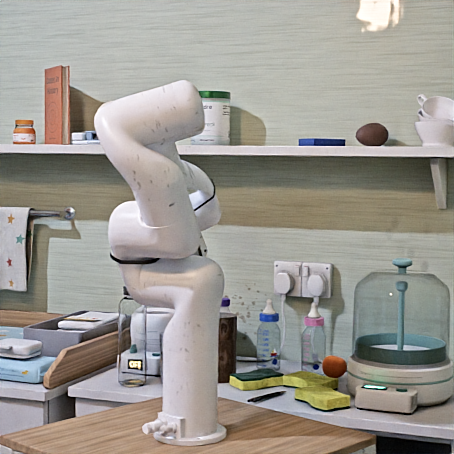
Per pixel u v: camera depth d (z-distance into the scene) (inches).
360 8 89.09
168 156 64.33
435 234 87.79
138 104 57.60
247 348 95.03
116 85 98.56
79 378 84.32
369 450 63.70
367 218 89.97
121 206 61.58
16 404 80.58
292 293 91.79
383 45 88.52
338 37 89.98
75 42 99.98
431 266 88.09
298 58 91.49
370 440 63.72
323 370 84.37
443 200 85.55
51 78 96.63
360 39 89.25
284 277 90.94
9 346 82.21
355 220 90.39
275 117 92.64
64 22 100.31
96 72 99.30
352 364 77.72
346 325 91.28
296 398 76.91
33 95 102.15
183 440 61.20
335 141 87.08
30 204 103.04
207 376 61.99
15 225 100.08
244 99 93.67
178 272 61.47
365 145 86.75
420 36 87.27
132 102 57.74
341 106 90.25
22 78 102.51
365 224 90.07
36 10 101.43
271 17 92.22
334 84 90.38
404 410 73.01
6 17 102.80
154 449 60.42
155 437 62.62
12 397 80.14
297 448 61.02
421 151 80.00
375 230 89.76
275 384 81.91
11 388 80.16
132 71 97.82
